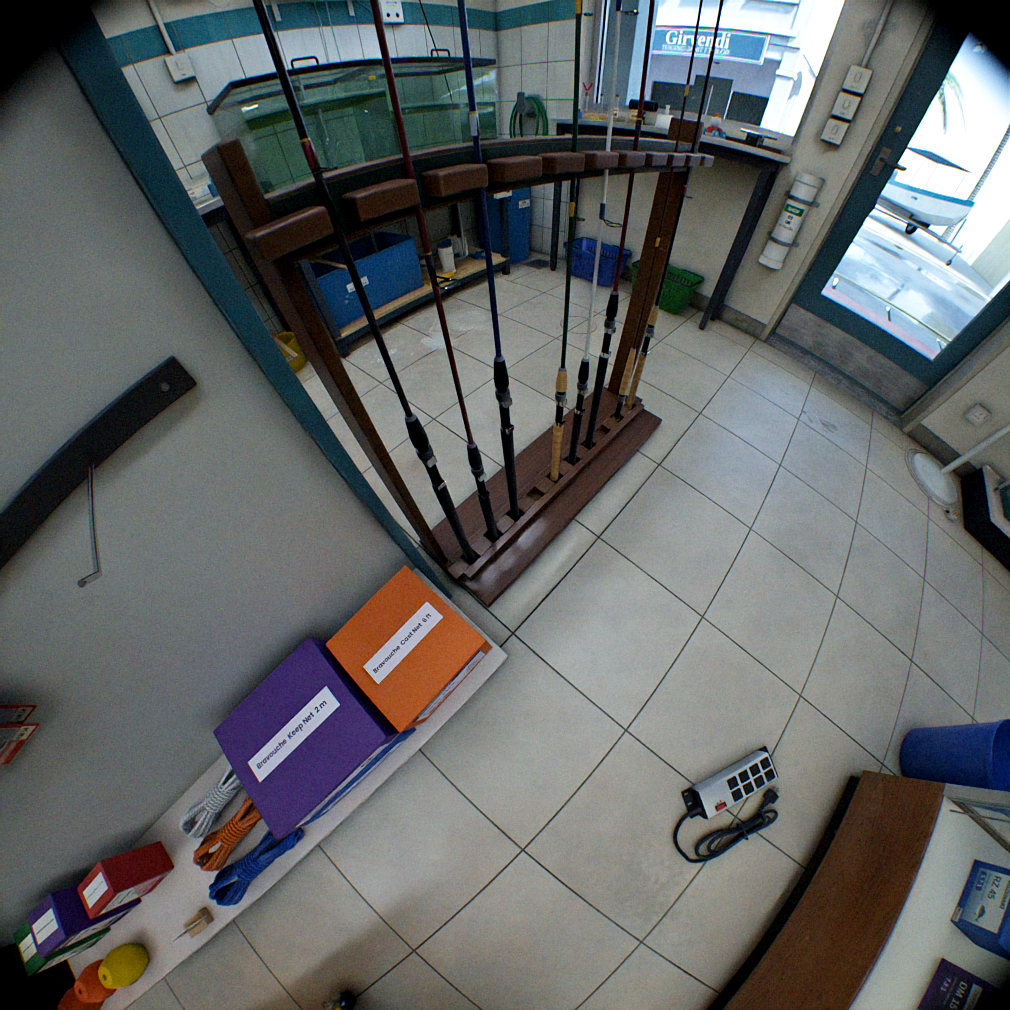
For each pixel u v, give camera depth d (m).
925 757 0.526
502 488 1.047
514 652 0.843
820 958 0.306
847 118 0.576
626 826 0.629
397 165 0.221
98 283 0.112
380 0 0.617
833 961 0.284
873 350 1.204
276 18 0.505
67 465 0.143
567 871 0.586
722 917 0.494
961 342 0.852
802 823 0.577
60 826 0.230
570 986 0.444
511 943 0.504
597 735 0.738
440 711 0.561
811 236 1.003
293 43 0.613
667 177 0.566
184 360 0.182
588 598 0.905
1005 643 0.694
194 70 0.495
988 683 0.645
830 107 0.592
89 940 0.236
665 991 0.417
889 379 1.223
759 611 0.859
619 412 1.113
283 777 0.389
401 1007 0.414
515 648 0.848
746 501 1.038
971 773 0.392
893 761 0.606
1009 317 0.630
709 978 0.420
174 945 0.300
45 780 0.200
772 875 0.526
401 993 0.433
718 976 0.419
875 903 0.312
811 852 0.536
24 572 0.144
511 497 0.870
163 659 0.301
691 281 1.580
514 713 0.771
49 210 0.071
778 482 1.074
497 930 0.520
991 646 0.701
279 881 0.551
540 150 0.297
